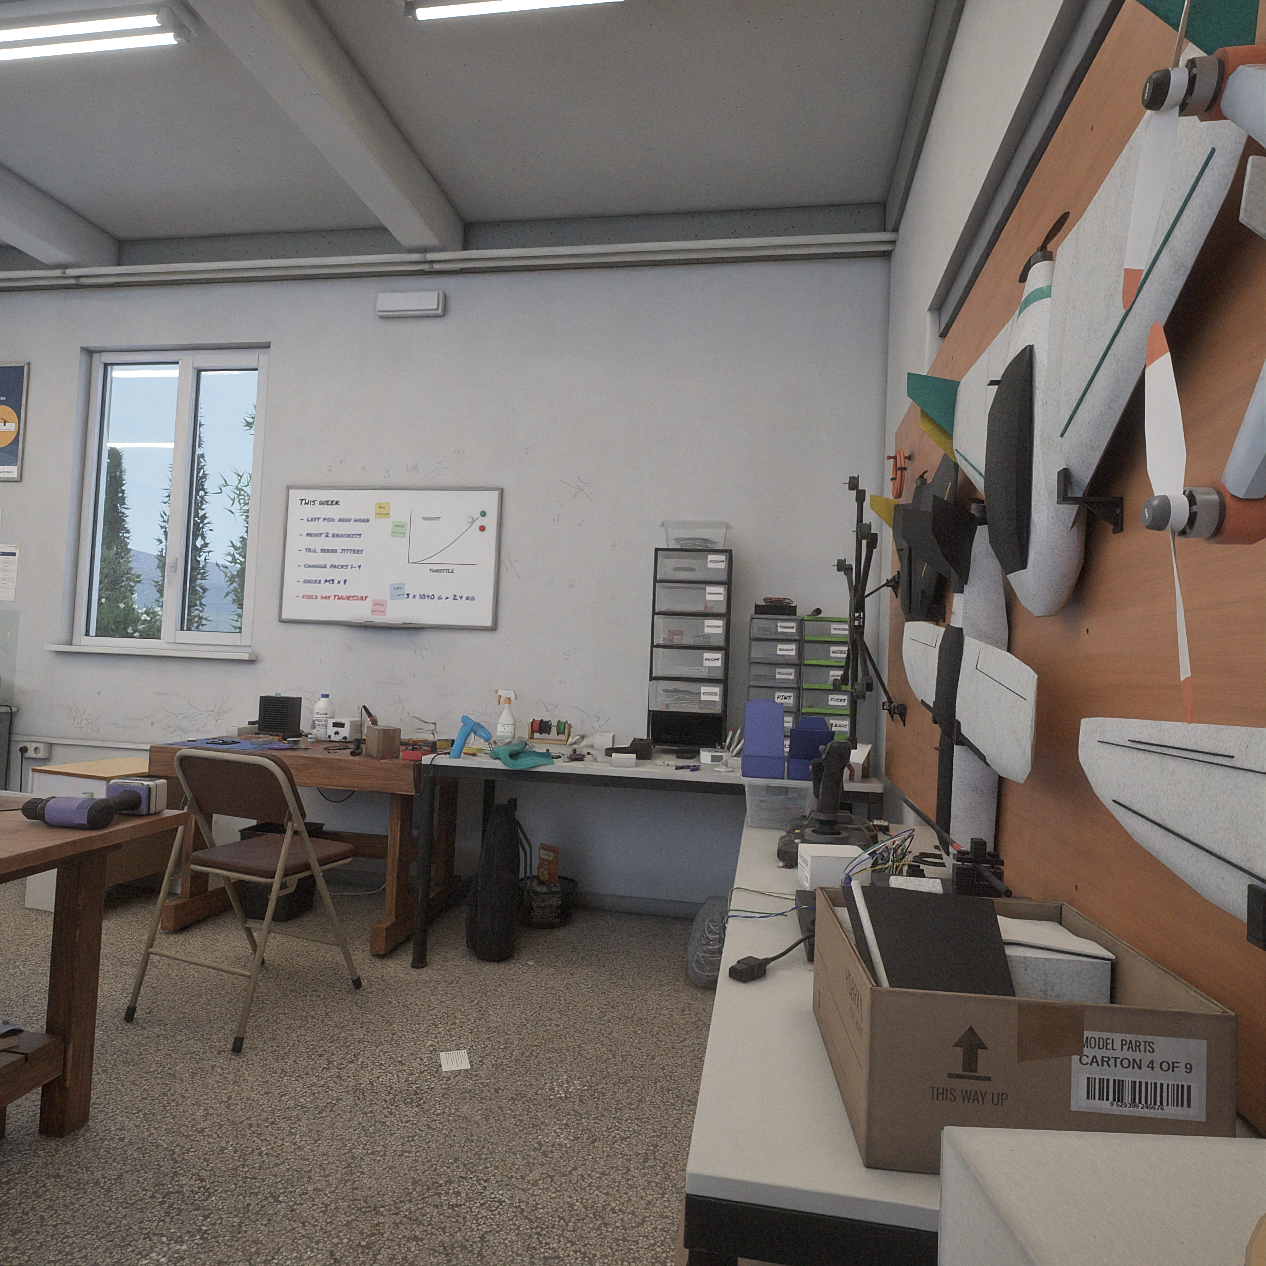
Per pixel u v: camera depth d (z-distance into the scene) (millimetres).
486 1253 1518
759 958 1047
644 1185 1735
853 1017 674
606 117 3077
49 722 4151
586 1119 1973
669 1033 2449
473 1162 1788
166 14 2559
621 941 3231
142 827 1802
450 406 3862
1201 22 650
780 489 3583
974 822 1441
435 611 3813
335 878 3846
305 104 2736
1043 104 1600
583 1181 1739
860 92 2885
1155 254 772
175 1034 2309
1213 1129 596
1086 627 1080
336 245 3988
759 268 3644
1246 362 731
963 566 1405
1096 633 1046
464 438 3843
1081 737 934
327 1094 2034
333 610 3900
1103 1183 254
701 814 3577
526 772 2847
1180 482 454
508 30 2669
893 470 2629
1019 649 1368
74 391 4216
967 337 1839
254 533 4064
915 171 2940
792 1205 590
